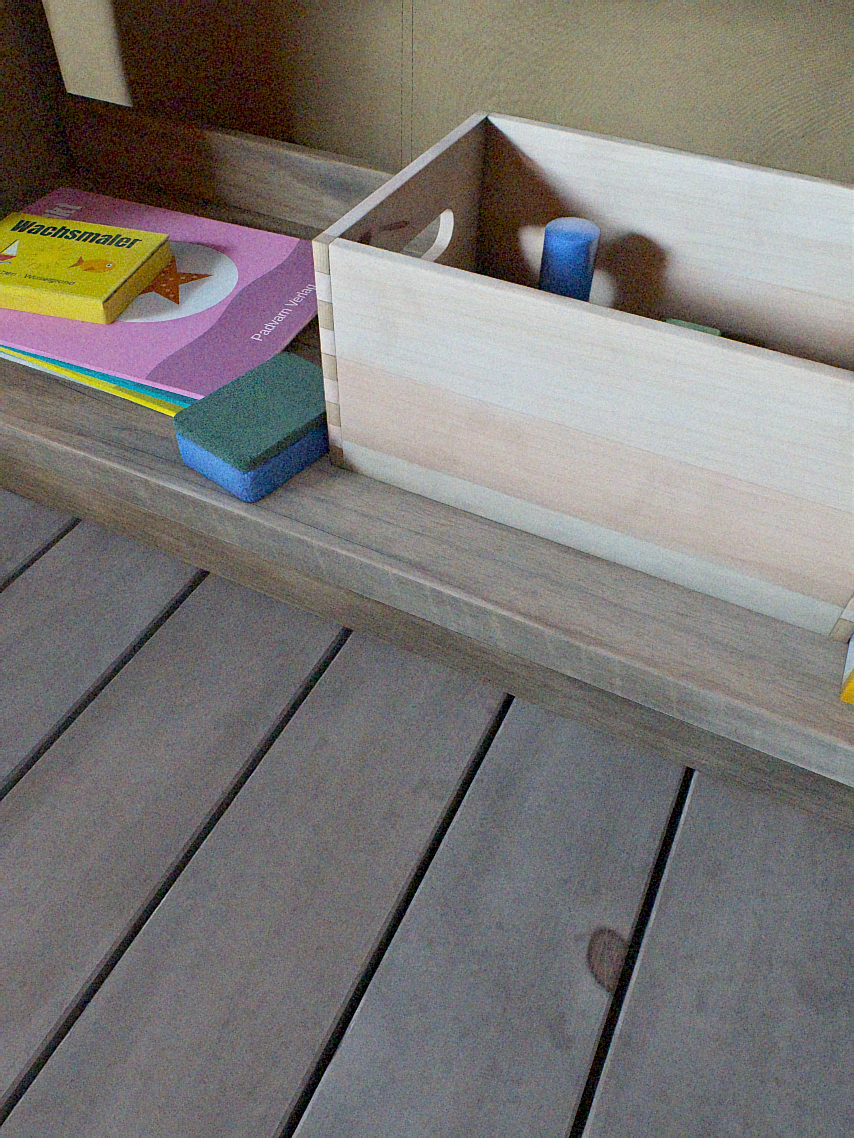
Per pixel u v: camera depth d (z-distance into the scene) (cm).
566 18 60.8
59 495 59.0
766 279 51.3
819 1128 36.2
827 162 58.0
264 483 48.1
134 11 74.3
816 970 40.5
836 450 35.9
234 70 73.4
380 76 68.8
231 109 76.1
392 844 44.3
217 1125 35.7
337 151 74.9
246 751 47.8
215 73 74.4
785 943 41.4
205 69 74.7
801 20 52.7
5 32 68.5
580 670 43.6
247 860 43.6
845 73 54.1
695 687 40.7
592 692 47.0
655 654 41.9
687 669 41.3
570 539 46.3
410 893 44.4
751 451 37.8
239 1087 36.7
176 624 53.9
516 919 41.8
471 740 48.7
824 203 47.2
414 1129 35.8
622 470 41.6
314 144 75.3
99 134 75.3
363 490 49.5
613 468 41.8
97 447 51.6
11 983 39.3
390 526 47.5
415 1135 35.6
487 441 44.3
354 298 41.9
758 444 37.4
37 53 71.7
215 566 56.0
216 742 48.2
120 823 44.7
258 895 42.4
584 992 39.6
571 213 54.0
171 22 73.3
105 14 75.8
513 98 65.4
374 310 41.9
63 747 47.7
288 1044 37.9
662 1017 39.0
